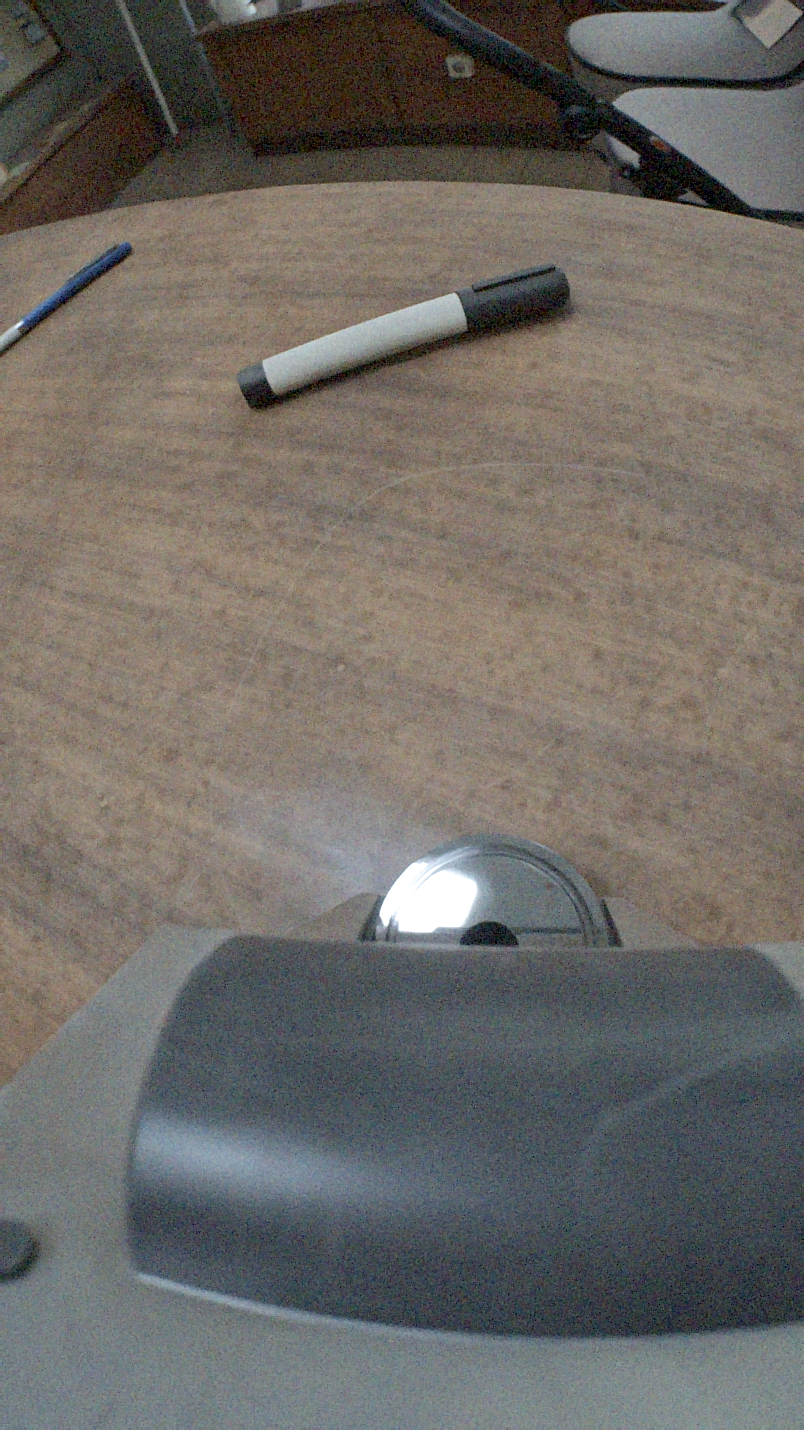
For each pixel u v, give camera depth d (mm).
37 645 250
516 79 400
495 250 246
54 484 275
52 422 291
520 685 192
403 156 1699
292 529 229
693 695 177
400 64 1418
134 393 278
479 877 137
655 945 118
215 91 1821
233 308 278
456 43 378
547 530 203
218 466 248
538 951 60
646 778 175
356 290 259
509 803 184
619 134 434
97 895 212
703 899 162
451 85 1444
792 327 198
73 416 287
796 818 160
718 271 214
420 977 54
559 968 54
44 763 232
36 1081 65
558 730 185
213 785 210
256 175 1880
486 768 188
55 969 209
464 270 247
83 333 309
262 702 214
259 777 207
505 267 241
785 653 172
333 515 226
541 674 191
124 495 259
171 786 215
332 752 202
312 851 196
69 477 274
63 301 327
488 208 256
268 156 1911
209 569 235
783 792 163
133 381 282
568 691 187
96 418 281
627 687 183
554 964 55
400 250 261
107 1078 66
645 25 618
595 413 210
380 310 251
